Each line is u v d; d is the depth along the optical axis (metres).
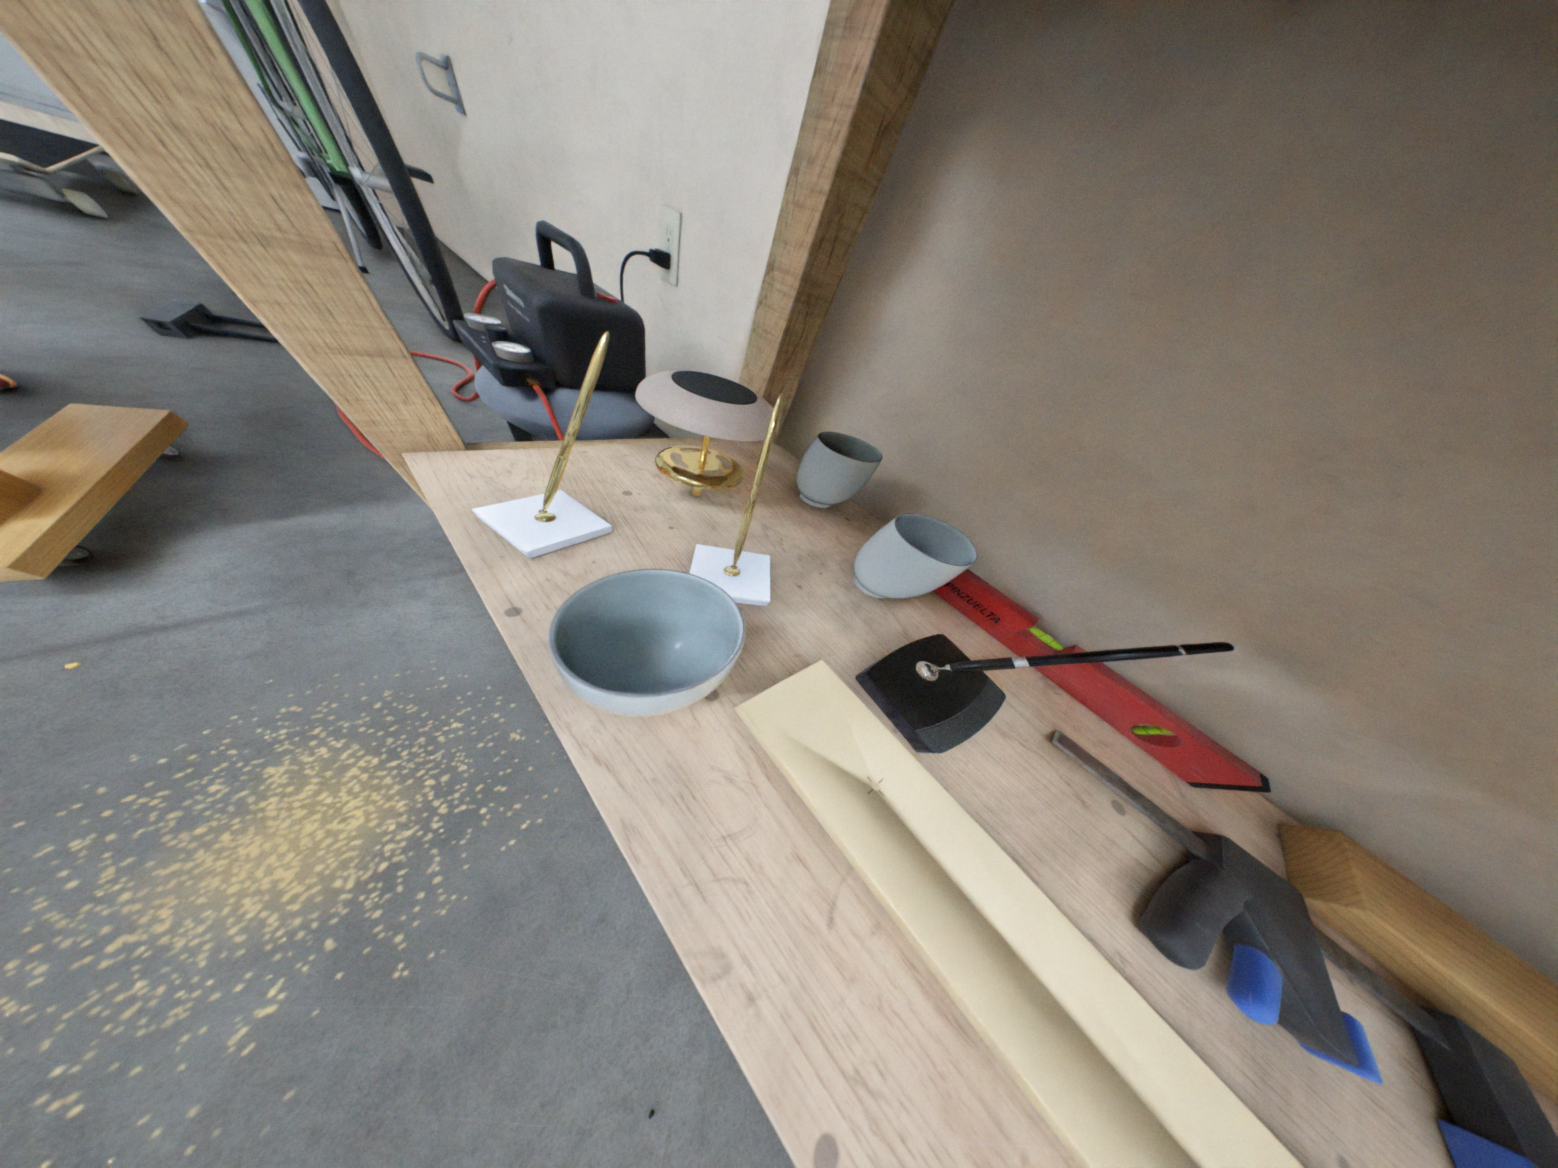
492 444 0.392
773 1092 0.137
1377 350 0.220
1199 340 0.266
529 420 0.620
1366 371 0.226
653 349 0.810
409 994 0.248
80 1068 0.201
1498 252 0.185
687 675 0.231
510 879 0.301
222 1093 0.208
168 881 0.252
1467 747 0.266
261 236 0.193
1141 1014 0.176
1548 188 0.172
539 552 0.282
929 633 0.362
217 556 0.413
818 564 0.389
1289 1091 0.185
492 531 0.289
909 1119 0.143
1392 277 0.207
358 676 0.371
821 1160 0.130
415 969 0.256
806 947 0.169
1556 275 0.179
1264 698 0.336
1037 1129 0.151
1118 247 0.272
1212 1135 0.153
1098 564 0.382
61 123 0.974
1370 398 0.229
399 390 0.283
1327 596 0.280
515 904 0.292
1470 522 0.225
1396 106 0.186
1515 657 0.236
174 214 0.176
